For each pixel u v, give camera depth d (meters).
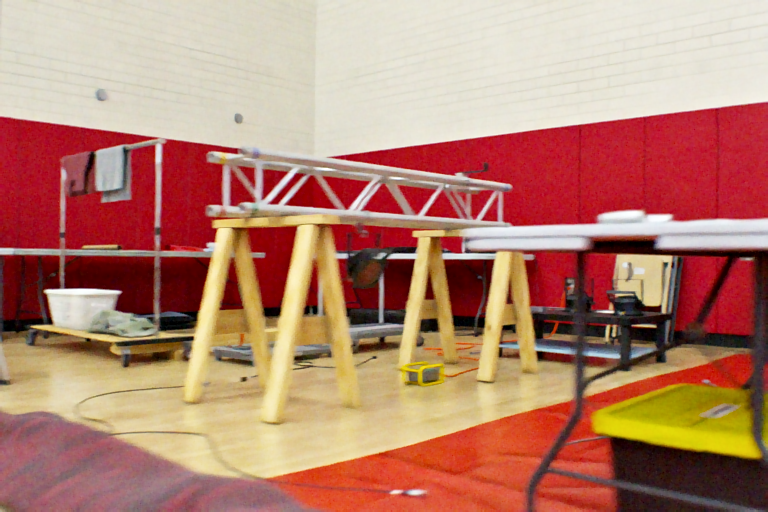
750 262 5.712
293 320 3.063
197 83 8.059
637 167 6.357
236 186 8.370
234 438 2.759
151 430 2.866
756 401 1.348
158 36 7.707
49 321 6.872
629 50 6.476
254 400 3.517
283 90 8.938
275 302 8.780
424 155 8.004
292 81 9.040
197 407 3.330
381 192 8.424
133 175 7.447
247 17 8.543
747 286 5.725
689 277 6.040
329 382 4.065
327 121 9.146
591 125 6.658
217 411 3.249
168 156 7.737
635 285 5.994
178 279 7.828
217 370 4.456
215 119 8.232
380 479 2.256
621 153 6.459
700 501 1.419
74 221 7.001
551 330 6.969
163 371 4.386
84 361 4.757
